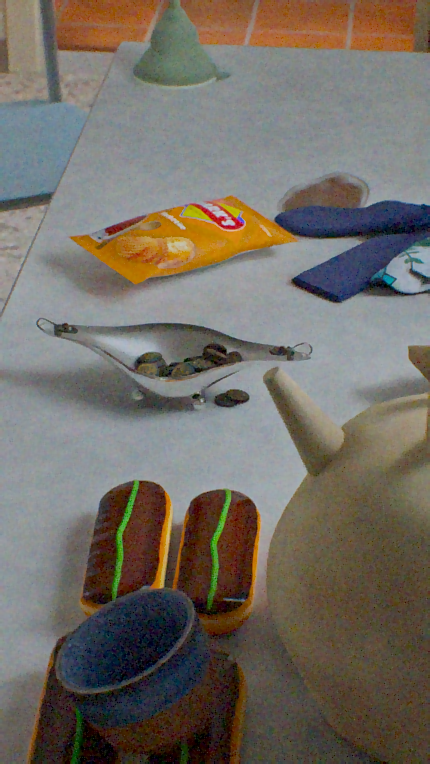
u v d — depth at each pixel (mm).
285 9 4572
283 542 1020
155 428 1377
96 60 4245
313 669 1004
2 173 2546
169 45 1997
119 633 1051
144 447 1353
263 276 1601
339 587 973
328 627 978
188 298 1564
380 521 959
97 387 1430
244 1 4627
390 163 1822
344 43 4351
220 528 1193
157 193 1757
